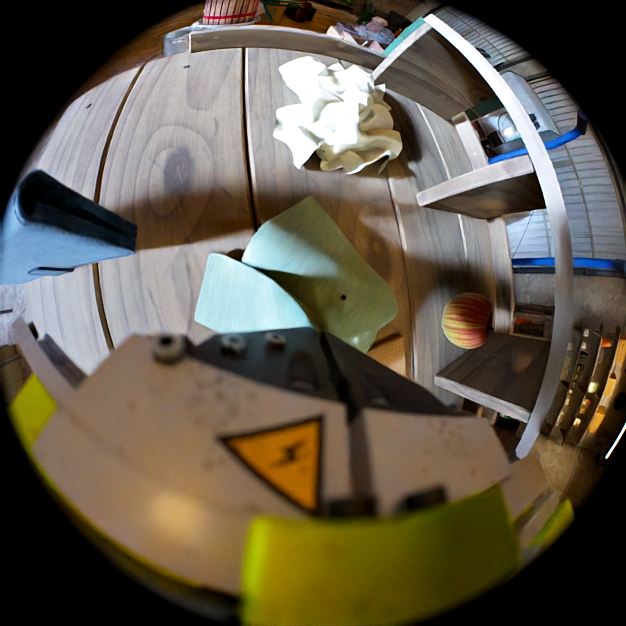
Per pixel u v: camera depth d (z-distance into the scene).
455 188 0.138
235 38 0.063
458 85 0.117
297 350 0.058
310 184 0.141
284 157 0.131
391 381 0.056
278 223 0.101
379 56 0.118
